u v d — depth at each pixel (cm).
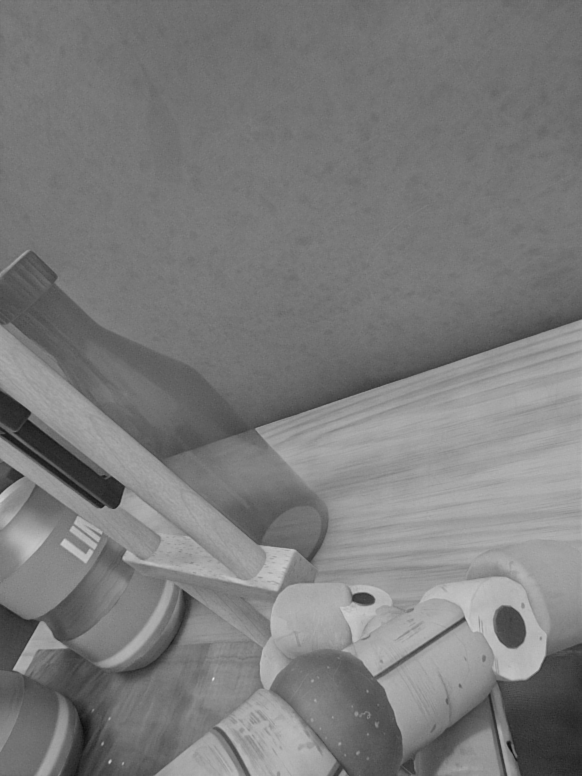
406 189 29.3
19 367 14.2
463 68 24.9
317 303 35.8
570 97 24.7
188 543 22.5
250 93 27.8
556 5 22.6
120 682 33.4
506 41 23.8
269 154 29.8
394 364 37.8
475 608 11.5
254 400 43.9
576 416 26.9
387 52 25.2
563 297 31.3
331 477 34.9
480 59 24.5
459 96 25.7
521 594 12.0
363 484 32.7
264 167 30.3
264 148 29.6
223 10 25.6
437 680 10.4
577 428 26.4
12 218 37.2
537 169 27.0
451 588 12.5
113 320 41.5
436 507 28.2
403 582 26.3
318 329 37.3
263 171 30.5
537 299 31.8
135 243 36.1
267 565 18.7
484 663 11.0
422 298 33.6
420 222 30.3
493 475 27.4
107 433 15.6
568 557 13.0
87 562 29.5
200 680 29.6
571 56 23.6
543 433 27.4
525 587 12.1
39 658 40.7
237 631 30.6
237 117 28.8
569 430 26.6
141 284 38.4
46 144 32.7
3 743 27.7
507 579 12.1
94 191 34.1
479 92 25.4
